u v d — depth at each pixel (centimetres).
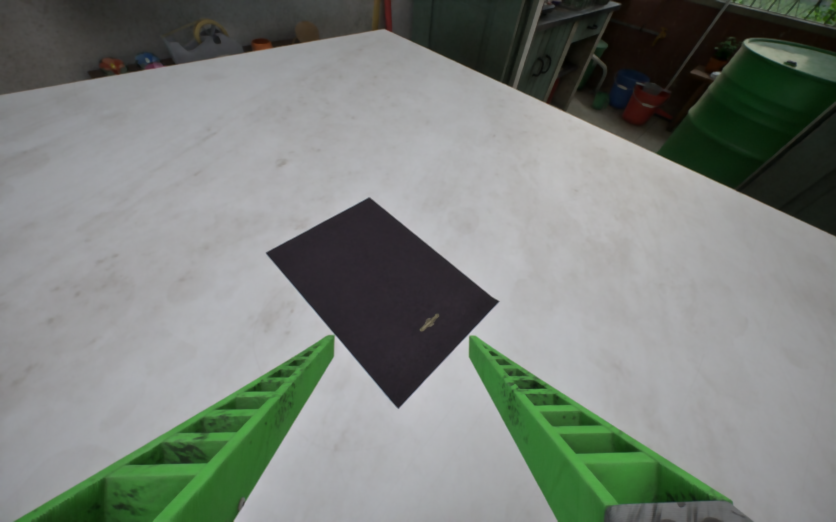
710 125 136.3
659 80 278.7
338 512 21.1
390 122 55.9
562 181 49.4
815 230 47.9
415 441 24.3
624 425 26.6
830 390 30.7
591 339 31.6
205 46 93.0
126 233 34.2
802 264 42.4
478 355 15.1
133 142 44.6
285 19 114.2
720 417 27.9
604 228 43.1
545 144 56.5
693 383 29.7
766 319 35.6
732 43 237.1
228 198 39.3
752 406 28.8
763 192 92.4
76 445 22.0
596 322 33.0
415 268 35.1
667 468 6.6
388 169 46.7
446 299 32.8
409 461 23.4
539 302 33.9
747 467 25.5
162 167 41.8
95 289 29.6
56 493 20.3
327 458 23.0
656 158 57.4
